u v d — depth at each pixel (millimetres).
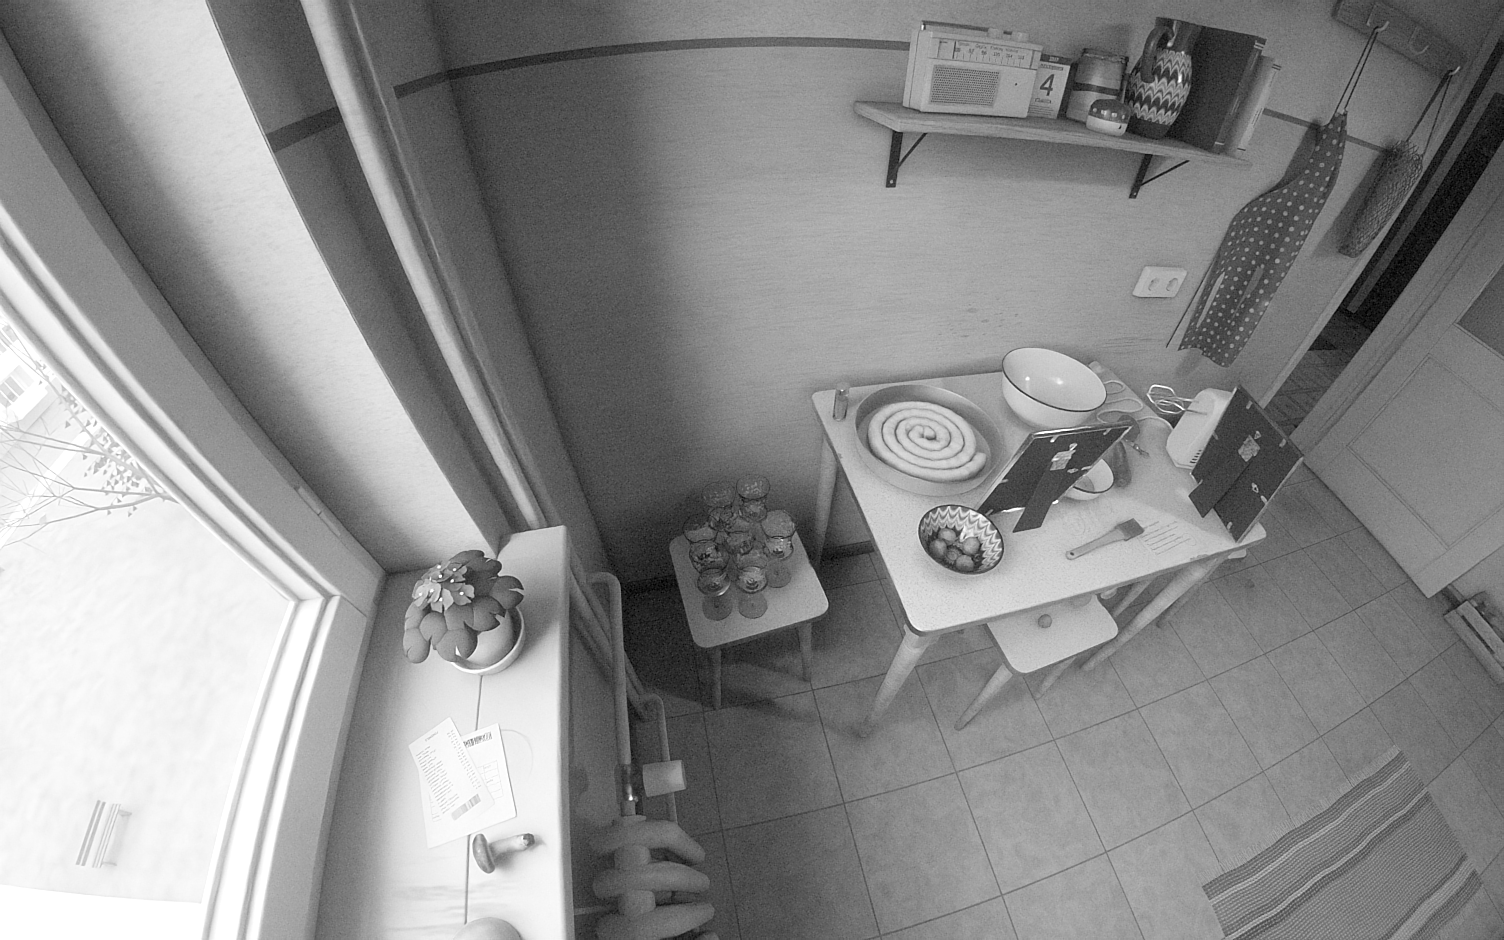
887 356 1186
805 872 1152
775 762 1339
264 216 308
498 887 410
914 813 1237
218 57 224
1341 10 625
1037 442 733
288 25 278
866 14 655
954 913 1071
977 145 840
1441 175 2378
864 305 1070
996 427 1038
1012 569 859
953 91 665
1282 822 1106
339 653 485
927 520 866
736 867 1163
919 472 969
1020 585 837
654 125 734
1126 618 1594
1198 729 1321
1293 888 983
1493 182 1062
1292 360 1478
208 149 261
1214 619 1569
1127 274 1113
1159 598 1146
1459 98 752
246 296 346
